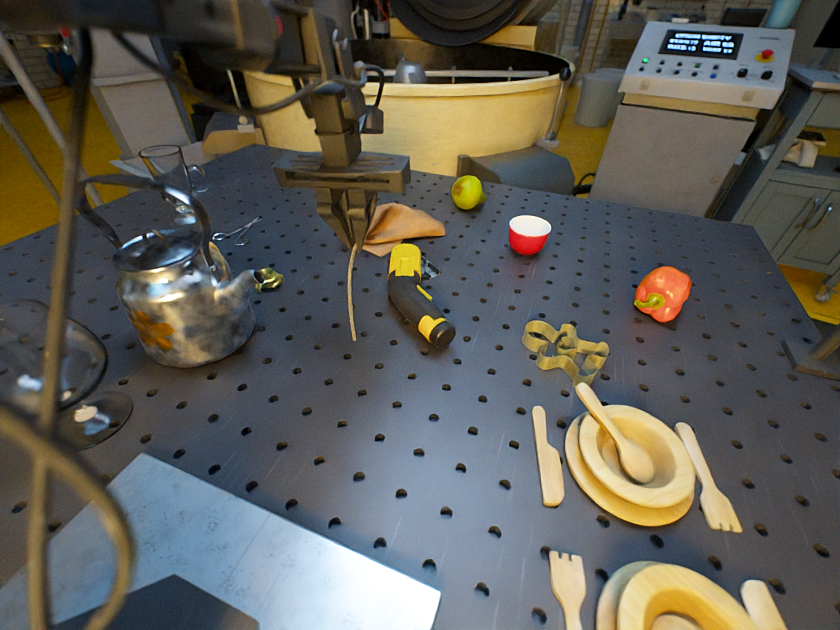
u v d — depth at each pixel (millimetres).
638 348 553
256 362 513
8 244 723
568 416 460
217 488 368
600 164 2054
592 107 4191
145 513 349
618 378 508
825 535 364
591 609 315
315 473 397
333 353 529
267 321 576
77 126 165
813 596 326
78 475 105
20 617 290
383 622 293
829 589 330
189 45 224
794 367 526
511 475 401
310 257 722
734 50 1686
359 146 416
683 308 627
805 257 1808
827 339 510
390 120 1118
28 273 654
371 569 320
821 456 428
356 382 491
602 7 5681
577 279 684
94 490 109
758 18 1751
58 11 113
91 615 285
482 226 830
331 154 387
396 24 2096
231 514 350
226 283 459
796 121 1535
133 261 423
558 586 321
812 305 1859
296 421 445
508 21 1886
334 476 396
